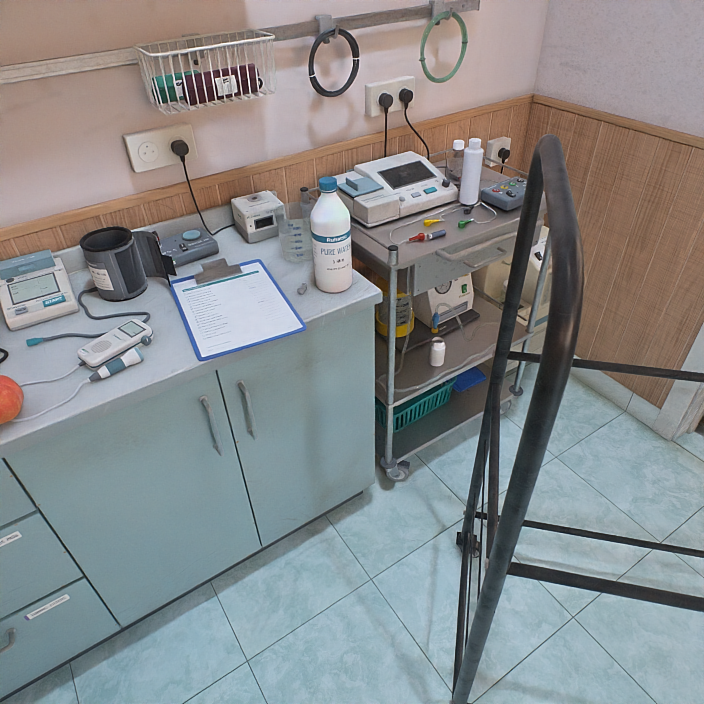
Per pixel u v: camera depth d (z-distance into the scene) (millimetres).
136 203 1323
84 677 1400
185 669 1406
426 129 1700
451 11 1424
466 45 1626
